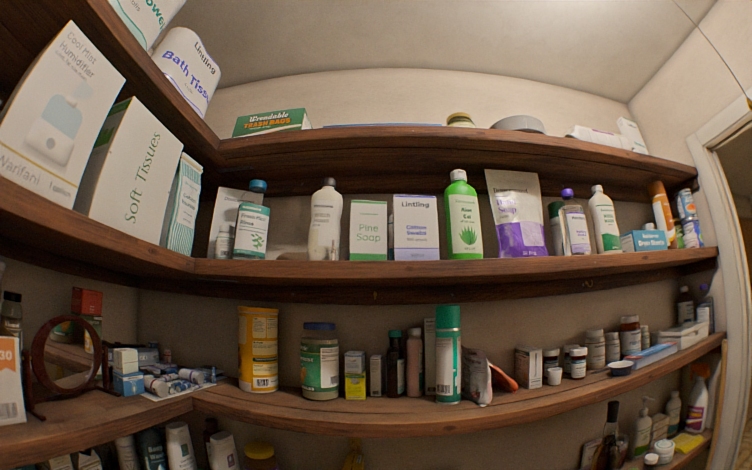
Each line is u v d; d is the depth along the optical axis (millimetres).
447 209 592
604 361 584
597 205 625
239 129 667
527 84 925
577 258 515
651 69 686
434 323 650
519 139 591
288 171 726
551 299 706
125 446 375
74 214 211
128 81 308
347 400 563
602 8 527
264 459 538
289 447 595
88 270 467
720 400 349
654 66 665
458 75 925
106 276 537
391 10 680
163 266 424
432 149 640
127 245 320
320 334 686
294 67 891
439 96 892
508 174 684
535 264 513
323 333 687
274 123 668
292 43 779
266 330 599
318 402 535
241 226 556
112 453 392
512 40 756
